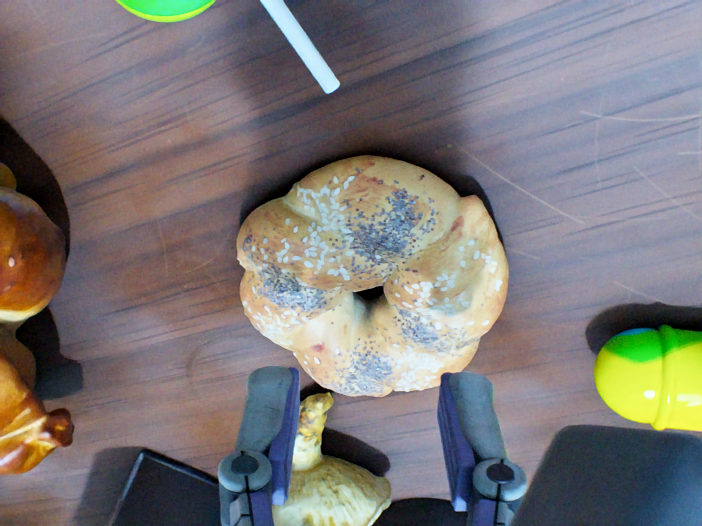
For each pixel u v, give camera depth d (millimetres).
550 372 304
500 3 220
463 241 247
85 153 284
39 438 331
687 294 268
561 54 226
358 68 242
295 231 255
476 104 241
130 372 358
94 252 315
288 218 258
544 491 78
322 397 329
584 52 224
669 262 262
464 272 249
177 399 363
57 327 349
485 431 202
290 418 207
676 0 210
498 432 203
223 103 259
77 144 282
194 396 359
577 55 225
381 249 251
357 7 230
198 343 336
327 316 278
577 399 310
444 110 244
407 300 260
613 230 259
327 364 284
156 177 284
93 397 375
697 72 221
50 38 258
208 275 310
